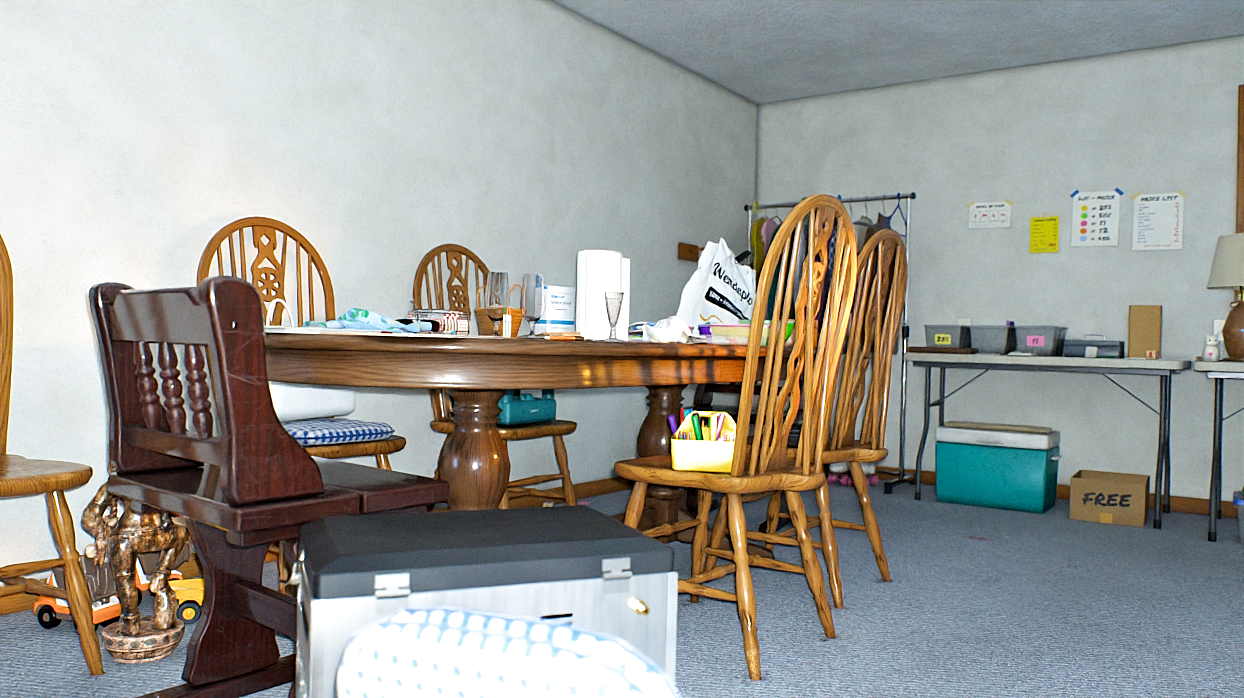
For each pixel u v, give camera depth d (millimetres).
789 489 2129
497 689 721
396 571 1103
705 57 4762
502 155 3788
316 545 1196
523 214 3903
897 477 5103
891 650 2221
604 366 2022
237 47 2799
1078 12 3962
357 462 3213
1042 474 4150
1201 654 2228
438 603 1123
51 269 2379
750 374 2009
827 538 2618
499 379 1841
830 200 2124
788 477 2124
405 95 3354
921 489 4816
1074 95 4595
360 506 1571
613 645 737
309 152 3023
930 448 5008
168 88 2625
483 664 725
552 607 1181
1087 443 4538
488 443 2303
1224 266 3644
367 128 3216
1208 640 2340
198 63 2697
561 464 3340
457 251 3476
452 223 3564
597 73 4310
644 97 4638
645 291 4684
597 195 4331
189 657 1766
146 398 1595
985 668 2106
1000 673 2075
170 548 2072
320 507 1496
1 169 2276
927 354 4406
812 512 4068
